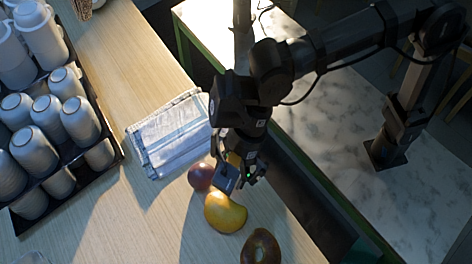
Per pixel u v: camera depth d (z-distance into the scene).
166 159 0.789
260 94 0.453
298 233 0.707
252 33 1.038
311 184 1.345
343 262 1.273
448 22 0.429
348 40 0.439
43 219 0.725
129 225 0.718
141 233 0.709
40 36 0.709
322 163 0.779
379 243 0.706
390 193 0.736
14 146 0.609
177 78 0.959
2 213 0.734
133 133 0.831
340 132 0.828
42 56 0.744
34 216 0.714
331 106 0.874
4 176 0.609
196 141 0.821
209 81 2.097
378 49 0.452
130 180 0.778
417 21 0.440
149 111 0.892
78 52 1.023
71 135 0.681
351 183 0.750
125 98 0.918
